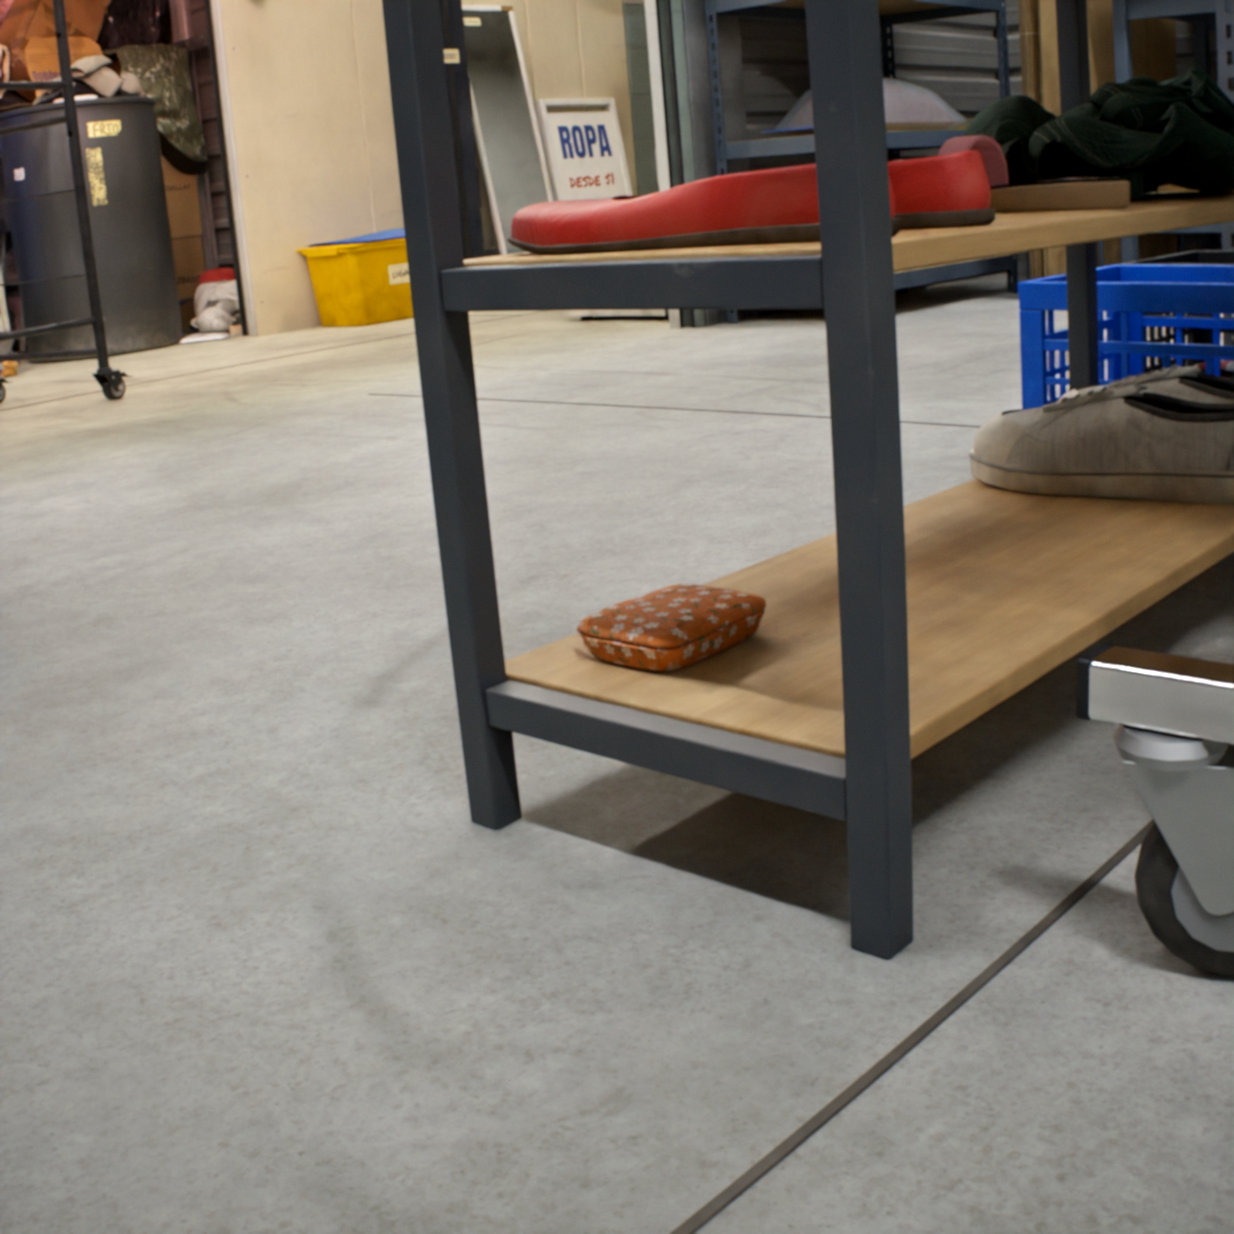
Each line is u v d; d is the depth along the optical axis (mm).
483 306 842
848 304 671
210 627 1487
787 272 693
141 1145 639
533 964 781
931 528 1224
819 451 2140
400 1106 660
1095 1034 666
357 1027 730
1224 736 652
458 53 5400
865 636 711
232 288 5445
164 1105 670
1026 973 725
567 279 792
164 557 1823
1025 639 923
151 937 839
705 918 815
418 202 854
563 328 4394
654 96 3945
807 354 3288
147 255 5052
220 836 975
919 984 726
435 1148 627
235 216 5112
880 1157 596
